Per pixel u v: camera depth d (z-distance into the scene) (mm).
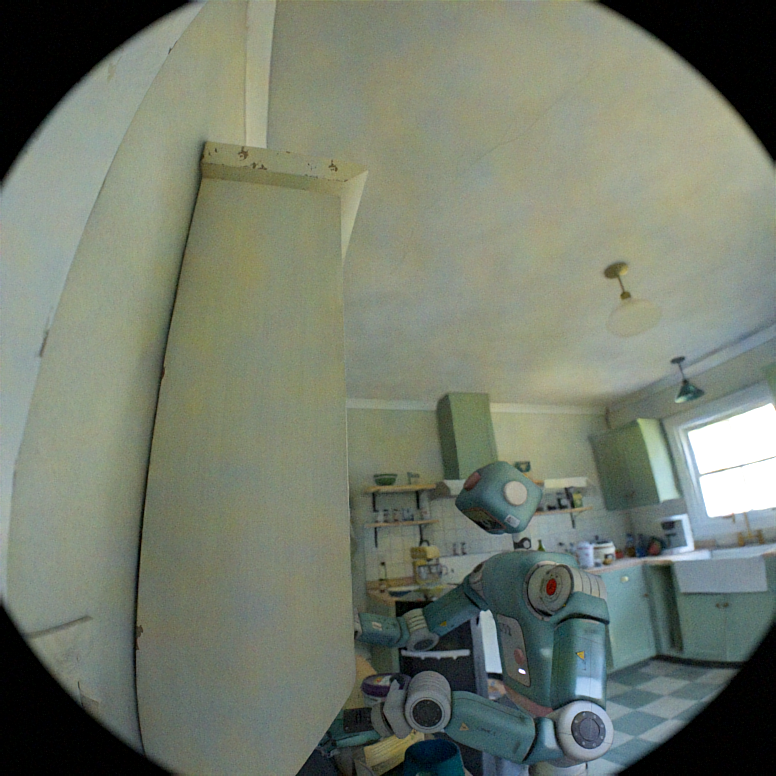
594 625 534
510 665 703
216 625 395
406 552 3205
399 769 596
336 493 486
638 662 2845
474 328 2464
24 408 177
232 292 548
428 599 1560
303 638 414
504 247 1767
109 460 330
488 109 1138
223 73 667
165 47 300
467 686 1512
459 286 2032
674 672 2573
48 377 228
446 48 957
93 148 220
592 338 2704
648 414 3846
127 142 309
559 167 1355
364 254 1752
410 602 1552
